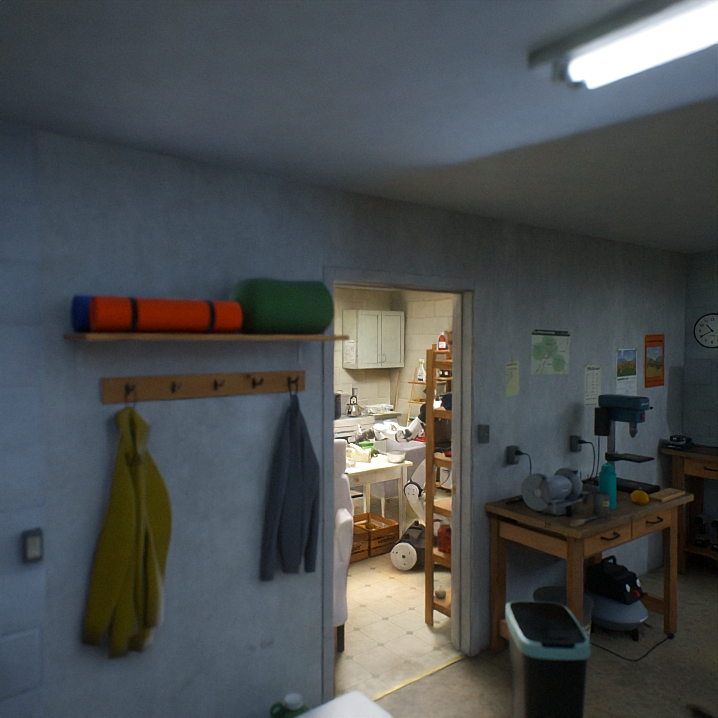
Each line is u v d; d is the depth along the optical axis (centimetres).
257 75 157.4
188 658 237.9
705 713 293.7
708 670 330.8
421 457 585.2
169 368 229.6
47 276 203.5
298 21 130.8
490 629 350.3
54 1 124.7
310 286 239.3
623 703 299.8
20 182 197.9
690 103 177.1
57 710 209.8
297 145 213.7
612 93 169.2
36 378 202.0
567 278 388.5
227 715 249.0
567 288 388.8
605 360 418.8
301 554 259.0
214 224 239.3
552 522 307.8
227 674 248.4
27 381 200.4
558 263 382.0
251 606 254.2
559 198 294.3
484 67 152.5
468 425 337.2
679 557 461.5
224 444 244.4
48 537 206.0
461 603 344.1
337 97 171.2
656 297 459.7
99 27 134.5
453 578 348.6
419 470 480.2
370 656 339.2
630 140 209.1
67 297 207.4
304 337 231.1
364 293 747.0
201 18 130.0
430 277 311.8
